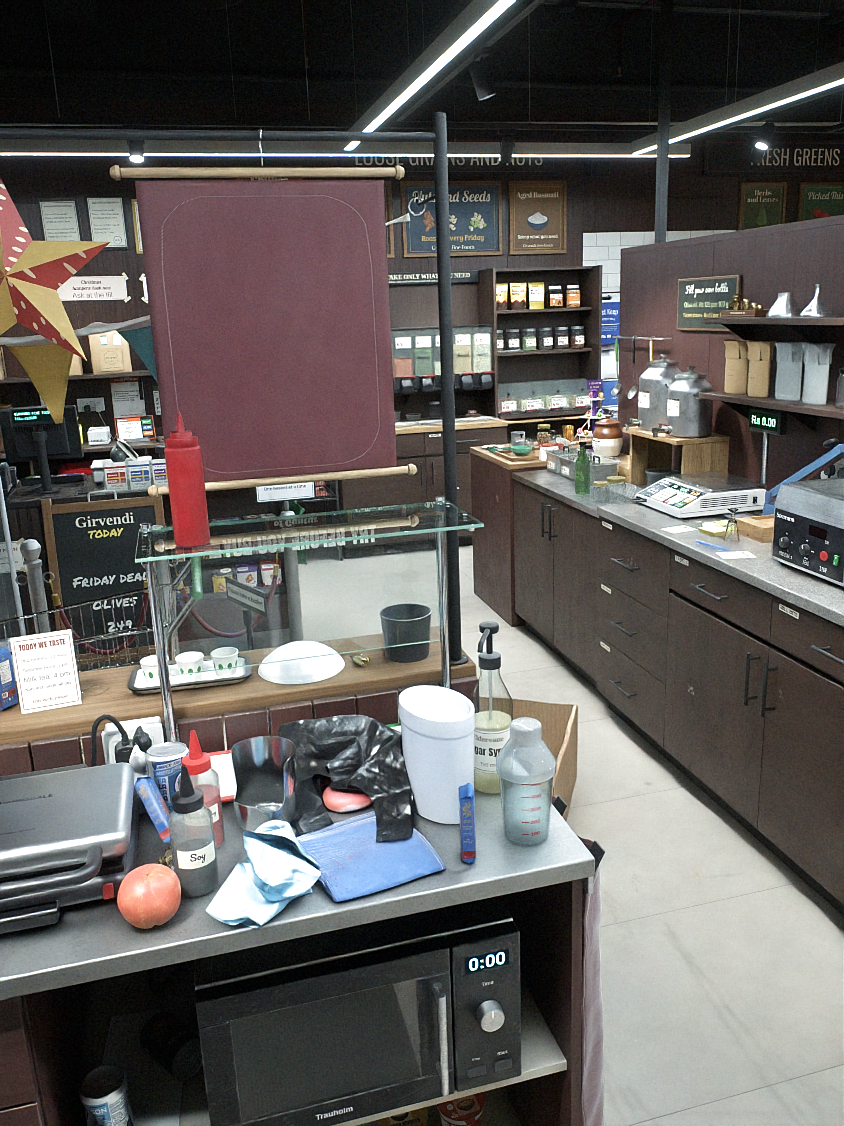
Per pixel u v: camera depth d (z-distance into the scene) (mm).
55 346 1646
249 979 1316
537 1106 1695
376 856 1342
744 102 4545
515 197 6605
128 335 1675
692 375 3727
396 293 6541
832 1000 2250
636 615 3444
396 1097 1408
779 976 2336
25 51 5597
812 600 2439
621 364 4671
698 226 7046
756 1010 2228
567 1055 1506
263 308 1587
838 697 2387
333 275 1607
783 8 6576
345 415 1674
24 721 1652
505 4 2745
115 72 5687
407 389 6345
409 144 5351
